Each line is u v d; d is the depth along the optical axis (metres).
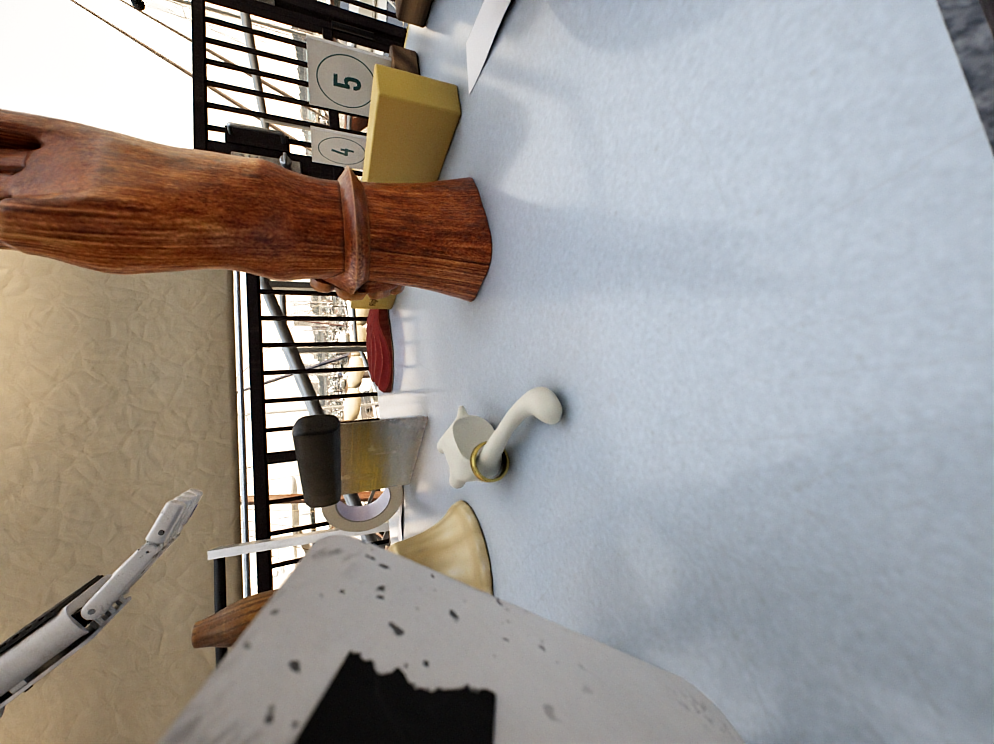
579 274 0.144
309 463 0.349
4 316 1.181
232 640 0.210
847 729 0.076
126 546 1.186
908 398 0.065
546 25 0.153
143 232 0.144
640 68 0.112
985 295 0.057
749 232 0.087
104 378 1.243
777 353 0.083
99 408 1.224
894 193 0.065
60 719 1.067
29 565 1.101
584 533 0.151
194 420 1.310
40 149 0.147
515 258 0.189
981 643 0.059
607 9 0.123
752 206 0.086
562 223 0.152
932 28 0.060
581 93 0.137
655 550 0.118
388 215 0.198
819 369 0.076
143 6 1.699
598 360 0.137
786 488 0.083
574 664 0.063
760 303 0.086
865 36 0.067
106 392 1.238
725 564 0.097
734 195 0.090
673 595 0.113
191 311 1.367
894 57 0.064
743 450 0.091
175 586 1.208
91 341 1.248
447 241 0.206
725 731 0.066
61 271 1.254
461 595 0.066
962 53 0.058
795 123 0.078
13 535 1.100
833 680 0.077
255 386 1.387
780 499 0.085
